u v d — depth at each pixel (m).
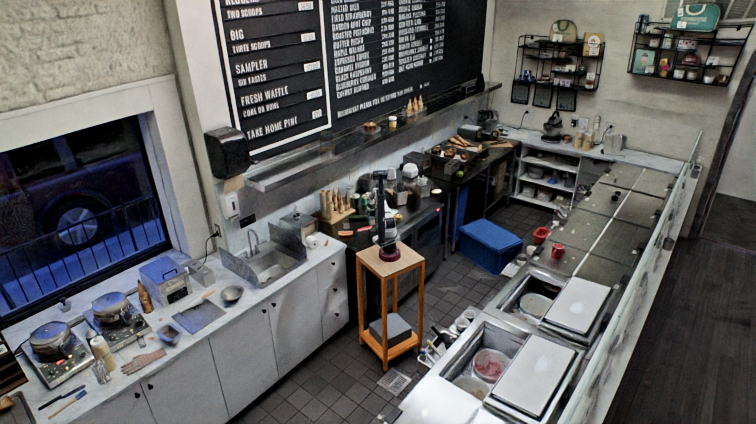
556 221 4.105
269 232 3.699
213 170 3.188
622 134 5.314
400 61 4.524
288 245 3.584
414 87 4.850
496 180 5.720
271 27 3.256
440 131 5.524
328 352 3.852
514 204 6.117
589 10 5.031
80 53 2.504
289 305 3.334
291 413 3.339
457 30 5.191
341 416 3.303
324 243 3.665
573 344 2.663
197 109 2.999
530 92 5.850
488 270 4.775
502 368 2.896
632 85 5.039
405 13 4.371
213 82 3.032
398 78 4.585
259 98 3.342
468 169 4.917
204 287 3.206
